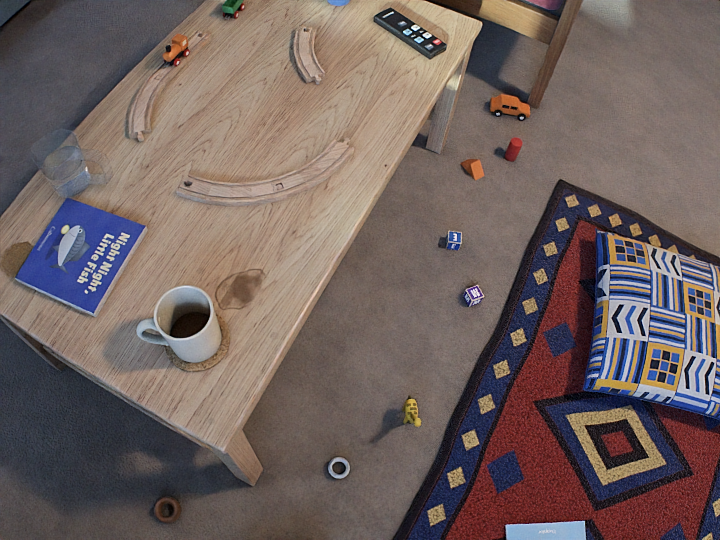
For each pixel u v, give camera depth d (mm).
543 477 1235
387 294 1415
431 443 1263
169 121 1054
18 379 1253
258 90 1100
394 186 1557
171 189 986
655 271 1347
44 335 853
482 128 1673
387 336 1367
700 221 1591
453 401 1308
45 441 1197
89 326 865
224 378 846
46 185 977
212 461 1213
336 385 1308
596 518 1198
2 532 1092
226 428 814
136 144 1026
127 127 1043
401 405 1297
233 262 930
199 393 833
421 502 1195
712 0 2214
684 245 1533
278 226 965
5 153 1542
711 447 1279
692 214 1599
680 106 1812
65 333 857
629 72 1861
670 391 1245
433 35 1181
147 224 952
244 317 890
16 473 1156
